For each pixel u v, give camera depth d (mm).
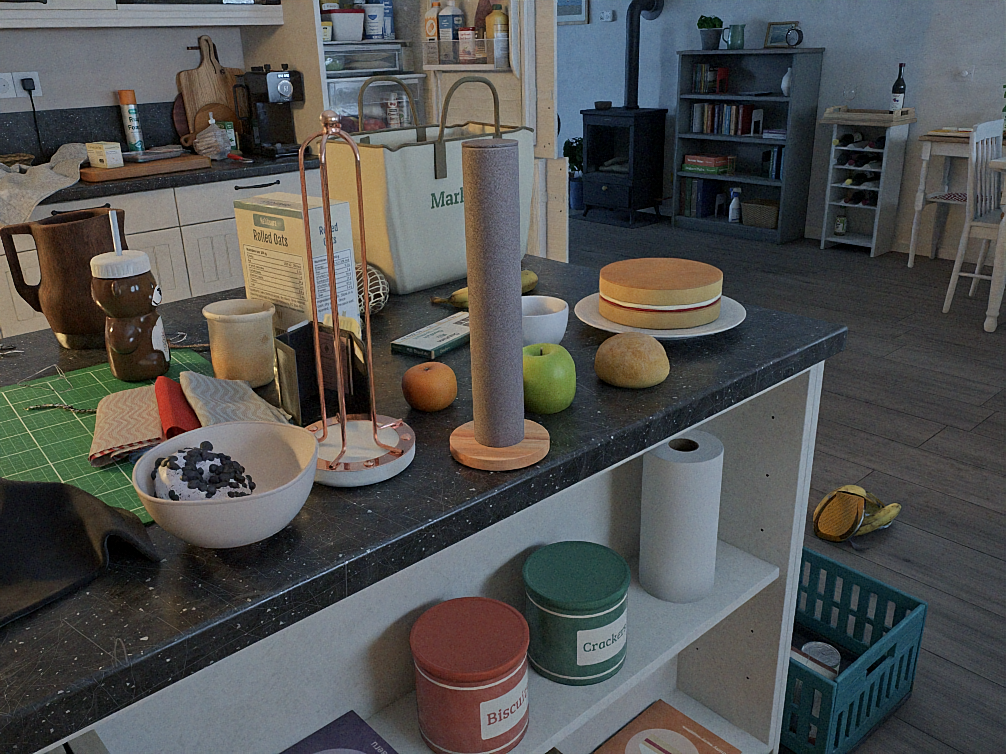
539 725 1021
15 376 1085
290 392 916
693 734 1440
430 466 821
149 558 671
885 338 3804
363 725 994
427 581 1051
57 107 3069
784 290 4559
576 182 6758
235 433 764
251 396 962
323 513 744
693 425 1011
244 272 1069
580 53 6771
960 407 3090
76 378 1064
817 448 2819
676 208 6103
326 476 775
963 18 4688
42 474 823
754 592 1272
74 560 672
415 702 1062
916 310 4169
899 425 2964
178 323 1276
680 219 6078
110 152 2731
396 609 1027
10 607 619
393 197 1311
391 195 1307
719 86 5897
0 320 2582
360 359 898
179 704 856
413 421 920
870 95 5172
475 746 959
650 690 1500
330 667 979
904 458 2735
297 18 3091
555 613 1048
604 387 994
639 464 1296
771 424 1251
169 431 866
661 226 6189
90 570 663
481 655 949
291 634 929
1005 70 4603
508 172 733
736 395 1019
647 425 910
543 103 3131
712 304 1143
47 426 929
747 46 5688
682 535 1190
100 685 562
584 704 1051
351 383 959
